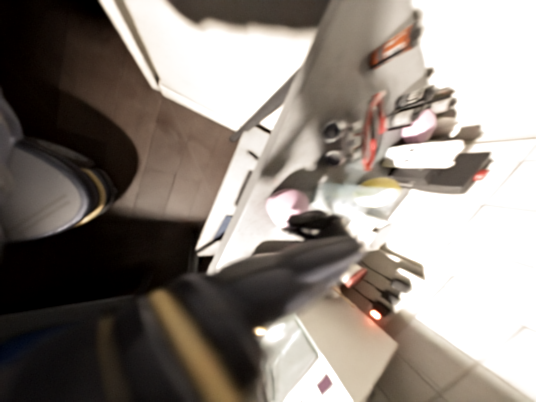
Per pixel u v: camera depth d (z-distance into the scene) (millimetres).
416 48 206
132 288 965
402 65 207
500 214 315
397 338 386
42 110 513
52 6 443
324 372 261
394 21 170
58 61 487
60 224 495
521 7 161
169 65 437
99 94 557
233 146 874
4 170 63
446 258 358
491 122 316
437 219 390
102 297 898
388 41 158
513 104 265
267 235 230
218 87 477
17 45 444
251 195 183
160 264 985
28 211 448
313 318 351
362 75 182
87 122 572
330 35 144
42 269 703
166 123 685
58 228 498
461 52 214
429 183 312
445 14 182
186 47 351
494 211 322
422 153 242
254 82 404
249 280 51
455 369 304
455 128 282
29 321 607
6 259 631
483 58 213
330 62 156
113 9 306
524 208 294
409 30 142
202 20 276
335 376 246
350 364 271
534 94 240
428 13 185
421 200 428
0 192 63
